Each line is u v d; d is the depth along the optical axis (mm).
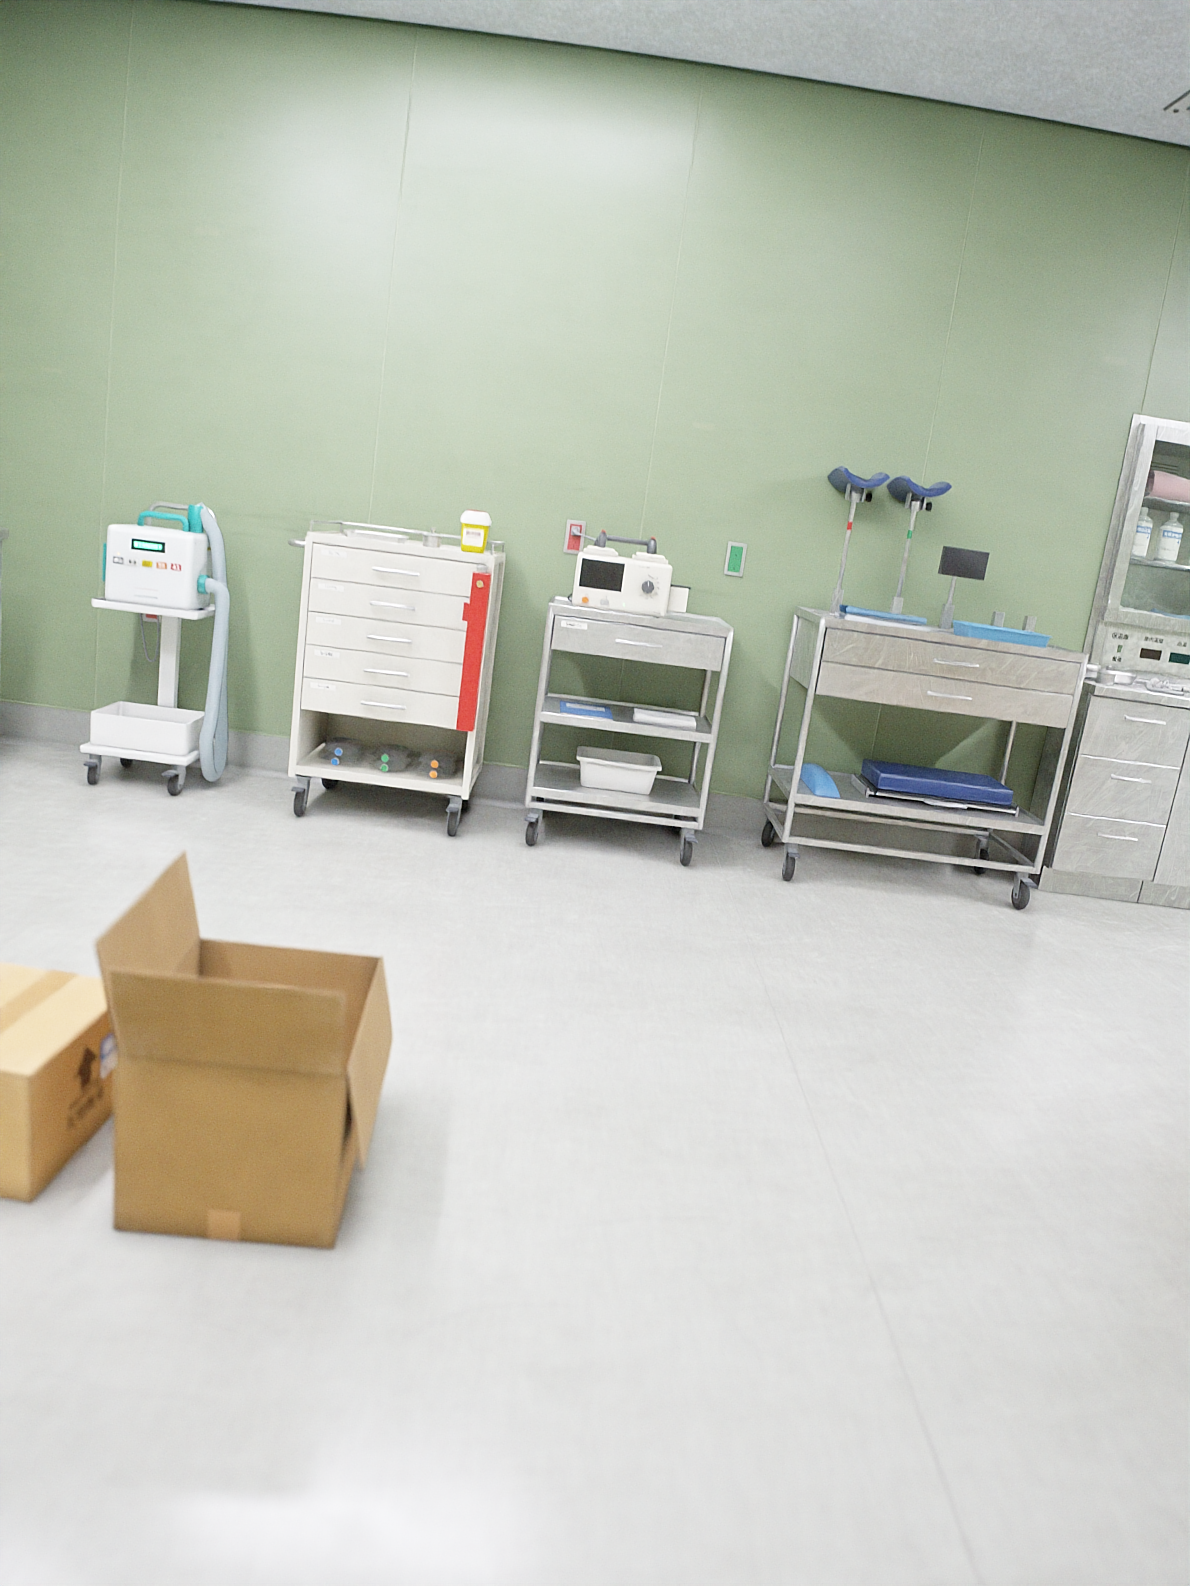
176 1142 1586
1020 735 4271
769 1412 1442
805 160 3800
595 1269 1689
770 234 3857
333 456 4034
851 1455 1384
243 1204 1618
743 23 3394
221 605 3839
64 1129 1730
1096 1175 2150
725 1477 1327
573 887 3478
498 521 4087
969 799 3930
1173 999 3186
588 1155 2000
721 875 3815
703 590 4145
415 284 3897
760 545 4107
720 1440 1384
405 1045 2317
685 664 3692
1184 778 3991
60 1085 1697
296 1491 1225
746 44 3541
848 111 3762
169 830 3488
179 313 3917
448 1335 1507
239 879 3146
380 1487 1247
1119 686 3980
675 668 4213
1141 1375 1591
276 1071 1571
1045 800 4193
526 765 4300
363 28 3700
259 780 4222
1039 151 3788
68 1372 1342
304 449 4028
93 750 3817
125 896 2902
